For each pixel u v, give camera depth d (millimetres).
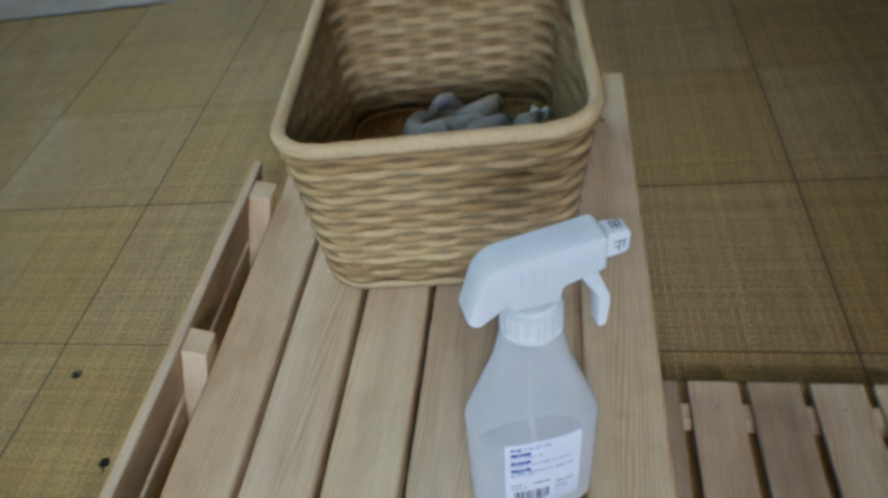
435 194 680
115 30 2550
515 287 426
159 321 1466
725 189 1451
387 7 929
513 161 639
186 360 730
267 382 720
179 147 1925
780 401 1060
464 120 889
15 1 2936
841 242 1303
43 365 1435
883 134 1485
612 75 994
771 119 1580
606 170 855
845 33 1762
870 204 1355
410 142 632
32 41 2610
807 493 960
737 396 1078
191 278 1542
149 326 1461
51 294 1586
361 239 730
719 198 1436
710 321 1231
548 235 424
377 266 759
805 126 1544
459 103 954
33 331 1511
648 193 1482
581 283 739
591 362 667
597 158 874
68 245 1702
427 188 672
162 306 1496
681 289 1291
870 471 966
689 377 1161
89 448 1270
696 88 1709
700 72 1752
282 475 640
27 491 1228
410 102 1000
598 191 831
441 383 680
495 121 870
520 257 418
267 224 911
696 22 1916
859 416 1023
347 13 929
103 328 1480
